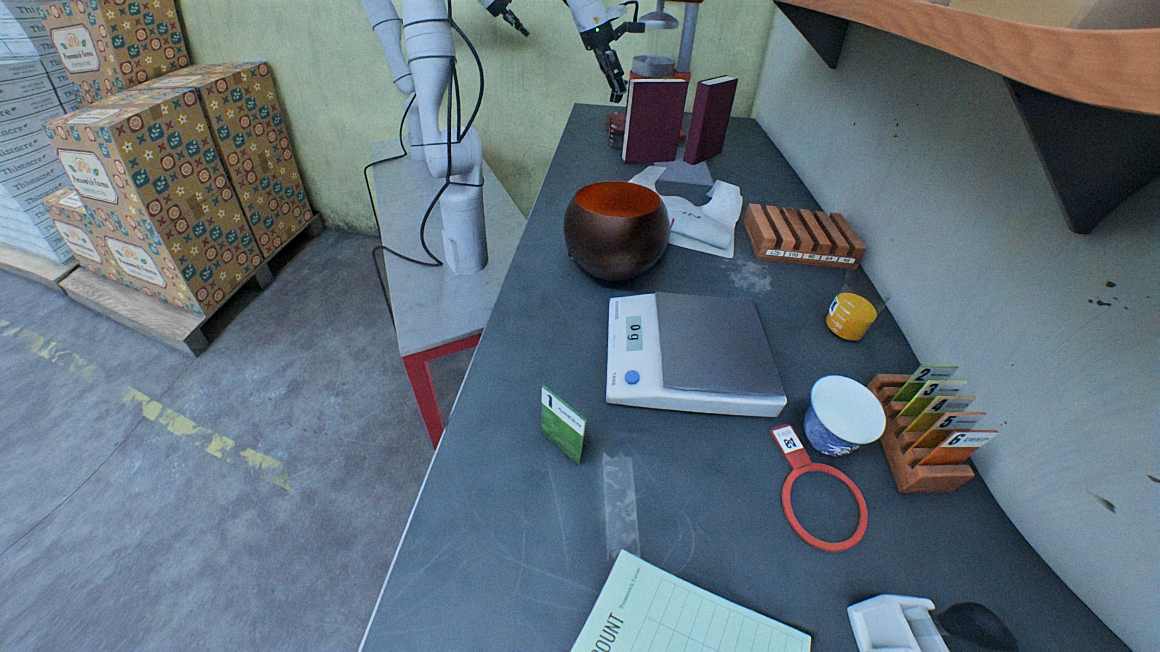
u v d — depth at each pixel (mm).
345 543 976
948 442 322
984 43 228
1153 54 141
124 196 1227
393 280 880
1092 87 157
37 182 1556
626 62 1525
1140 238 258
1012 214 378
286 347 1575
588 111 1441
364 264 2057
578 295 655
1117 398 261
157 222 1289
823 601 283
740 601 295
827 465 398
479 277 895
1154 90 140
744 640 256
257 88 1711
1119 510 259
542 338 579
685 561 333
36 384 1232
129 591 775
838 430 425
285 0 1631
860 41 755
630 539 354
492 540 353
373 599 856
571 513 378
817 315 608
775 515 362
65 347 1401
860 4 403
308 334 1644
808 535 335
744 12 1348
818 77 946
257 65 1689
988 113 423
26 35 1440
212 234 1552
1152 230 253
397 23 1219
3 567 819
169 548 862
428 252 858
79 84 1553
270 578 855
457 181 834
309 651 725
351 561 935
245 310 1737
